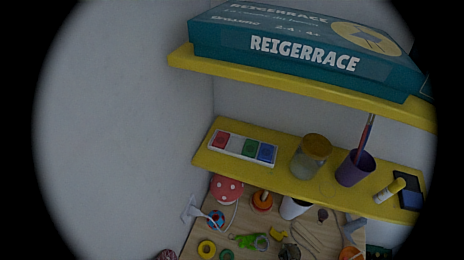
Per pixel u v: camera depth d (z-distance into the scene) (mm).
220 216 671
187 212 574
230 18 234
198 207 732
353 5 286
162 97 302
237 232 695
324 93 221
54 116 140
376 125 440
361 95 214
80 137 173
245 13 258
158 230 415
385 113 210
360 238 681
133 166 273
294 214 647
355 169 383
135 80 231
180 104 368
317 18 273
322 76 221
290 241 677
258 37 209
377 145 481
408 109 202
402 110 200
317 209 770
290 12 285
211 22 217
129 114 238
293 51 208
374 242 963
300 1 313
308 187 437
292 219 738
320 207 776
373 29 274
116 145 228
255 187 832
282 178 451
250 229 705
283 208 695
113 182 237
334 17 295
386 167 485
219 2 358
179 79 339
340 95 216
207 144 513
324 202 411
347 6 291
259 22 228
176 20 276
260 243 662
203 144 512
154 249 415
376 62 183
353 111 436
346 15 302
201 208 753
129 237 301
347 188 437
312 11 318
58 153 151
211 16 237
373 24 294
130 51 208
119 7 172
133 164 272
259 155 473
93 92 176
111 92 199
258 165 474
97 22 154
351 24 274
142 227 340
